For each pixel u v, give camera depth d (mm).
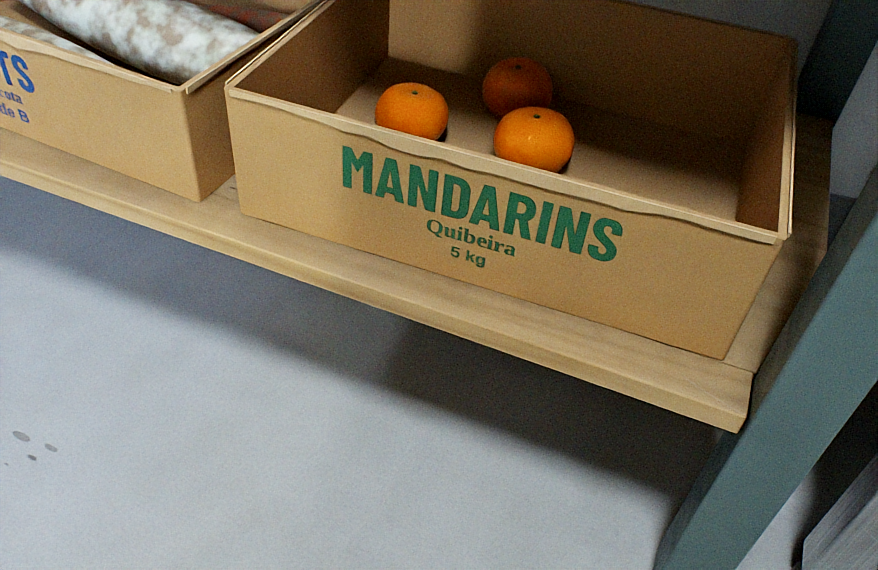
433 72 738
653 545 651
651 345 503
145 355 761
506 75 654
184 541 624
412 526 648
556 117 604
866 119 782
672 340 500
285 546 627
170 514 640
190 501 650
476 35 708
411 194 499
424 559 627
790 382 427
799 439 451
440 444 710
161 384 737
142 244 879
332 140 493
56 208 914
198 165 557
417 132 612
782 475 476
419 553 631
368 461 691
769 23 760
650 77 675
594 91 703
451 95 709
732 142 685
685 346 500
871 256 361
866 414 773
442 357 787
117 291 822
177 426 703
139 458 676
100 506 641
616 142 671
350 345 790
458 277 532
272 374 755
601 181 626
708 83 661
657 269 468
